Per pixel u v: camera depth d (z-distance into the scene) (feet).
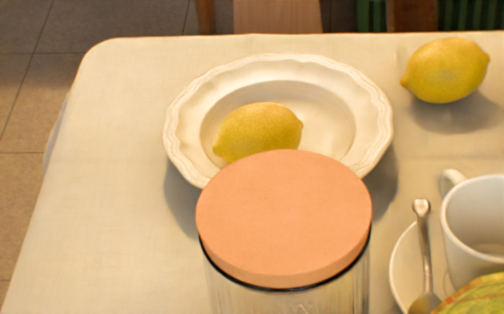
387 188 2.543
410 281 2.251
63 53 7.282
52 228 2.530
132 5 7.675
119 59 3.035
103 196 2.601
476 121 2.705
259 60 2.785
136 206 2.565
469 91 2.696
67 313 2.322
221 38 3.076
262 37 3.064
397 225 2.448
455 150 2.628
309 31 6.939
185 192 2.589
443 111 2.746
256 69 2.779
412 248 2.316
